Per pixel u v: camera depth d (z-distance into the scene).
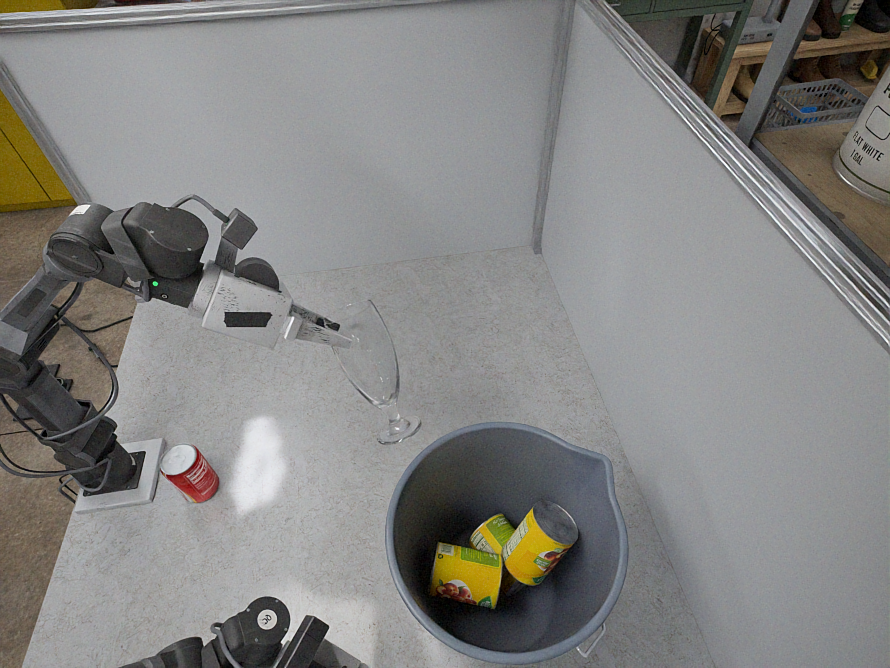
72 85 1.018
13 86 0.993
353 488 1.034
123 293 2.544
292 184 1.234
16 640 1.611
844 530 0.541
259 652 0.654
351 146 1.186
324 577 0.931
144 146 1.120
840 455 0.532
